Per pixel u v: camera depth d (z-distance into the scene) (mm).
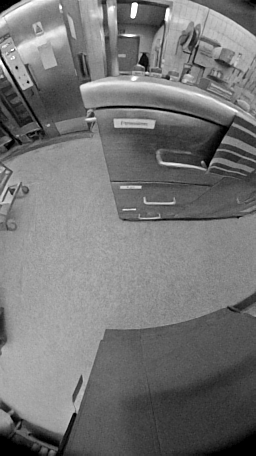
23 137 1427
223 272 777
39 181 1133
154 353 363
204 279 765
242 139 136
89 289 740
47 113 1066
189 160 244
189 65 261
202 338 391
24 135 1395
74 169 1188
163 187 383
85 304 692
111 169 288
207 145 188
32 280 723
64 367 421
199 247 872
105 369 262
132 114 142
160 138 190
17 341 445
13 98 730
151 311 684
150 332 572
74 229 916
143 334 557
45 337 530
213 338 358
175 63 769
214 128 143
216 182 325
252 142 131
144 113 140
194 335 439
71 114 1202
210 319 561
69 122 1330
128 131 177
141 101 115
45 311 632
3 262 747
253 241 880
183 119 142
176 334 493
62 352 491
